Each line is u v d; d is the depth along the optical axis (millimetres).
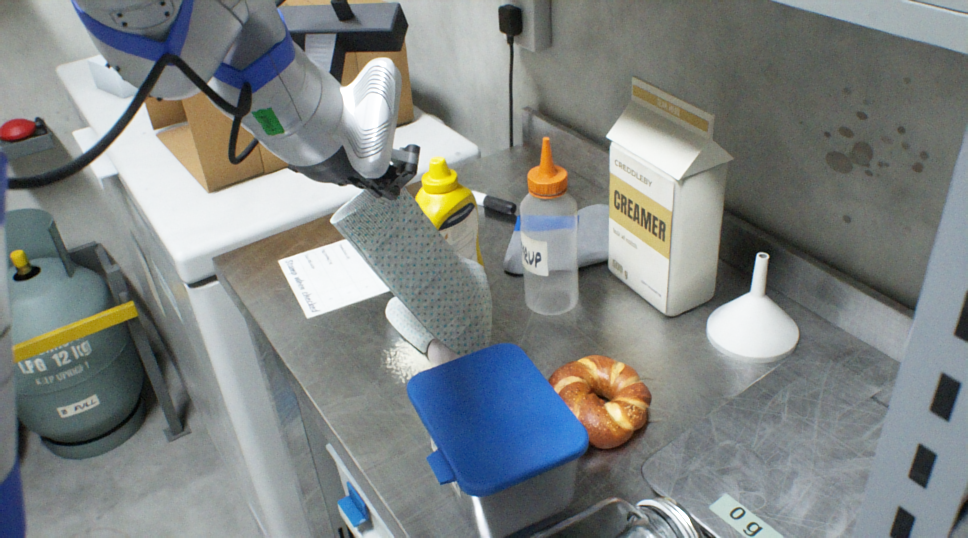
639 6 1055
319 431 1462
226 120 1260
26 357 1747
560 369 862
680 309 965
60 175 336
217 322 1249
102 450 2047
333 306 1035
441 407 750
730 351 903
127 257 2194
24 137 1826
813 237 950
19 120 1834
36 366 1840
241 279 1103
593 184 1241
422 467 810
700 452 770
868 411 796
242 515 1863
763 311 896
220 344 1271
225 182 1307
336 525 1595
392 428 856
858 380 831
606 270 1057
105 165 1465
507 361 795
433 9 1524
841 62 835
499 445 707
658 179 889
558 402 744
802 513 706
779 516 706
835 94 855
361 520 1240
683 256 922
